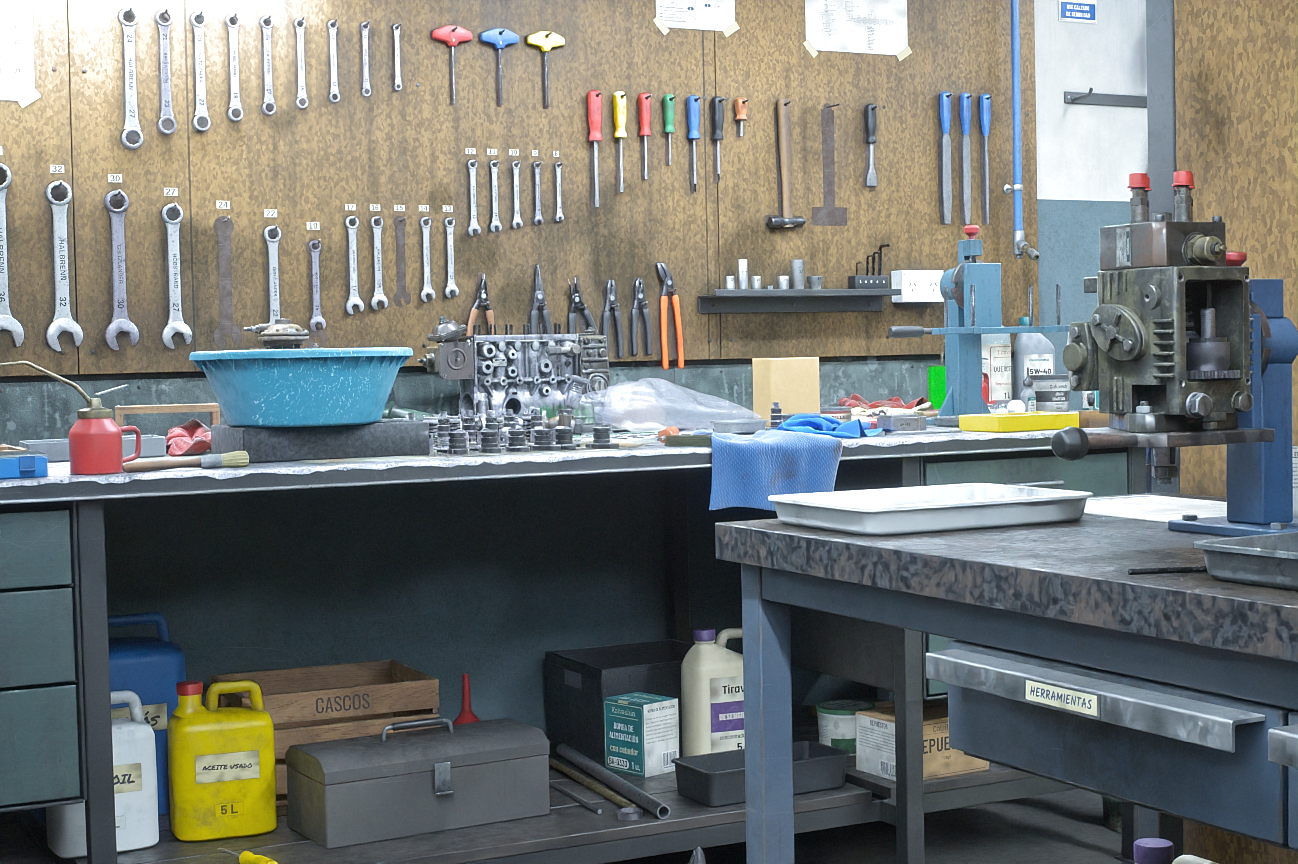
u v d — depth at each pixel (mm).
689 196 4457
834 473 3472
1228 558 1458
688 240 4459
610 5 4349
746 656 2073
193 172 3929
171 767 3444
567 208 4316
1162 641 1483
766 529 1991
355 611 4153
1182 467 2337
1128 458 3835
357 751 3432
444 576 4245
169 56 3885
